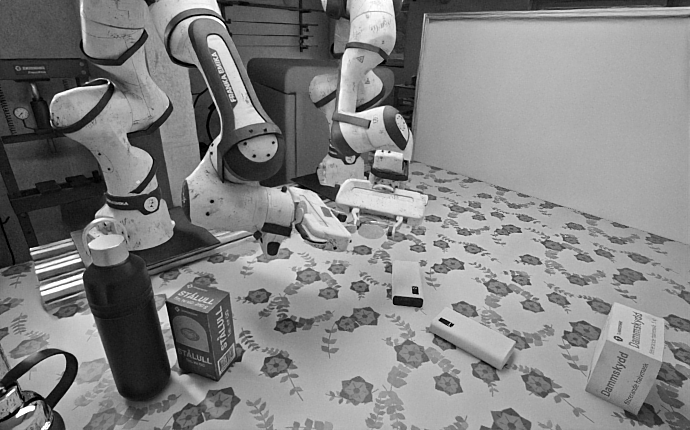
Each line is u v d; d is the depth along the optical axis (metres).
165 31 0.587
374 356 0.711
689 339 0.780
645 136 1.166
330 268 0.977
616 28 1.151
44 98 1.919
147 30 1.369
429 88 1.704
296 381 0.654
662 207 1.180
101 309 0.519
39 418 0.364
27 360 0.373
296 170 2.195
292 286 0.902
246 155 0.550
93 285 0.506
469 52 1.520
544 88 1.346
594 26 1.191
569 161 1.347
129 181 0.884
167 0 0.580
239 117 0.556
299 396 0.627
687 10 1.017
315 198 0.794
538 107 1.378
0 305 0.808
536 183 1.454
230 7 4.977
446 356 0.717
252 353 0.709
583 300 0.888
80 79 1.746
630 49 1.139
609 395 0.630
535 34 1.323
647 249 1.122
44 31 1.839
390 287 0.911
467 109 1.591
